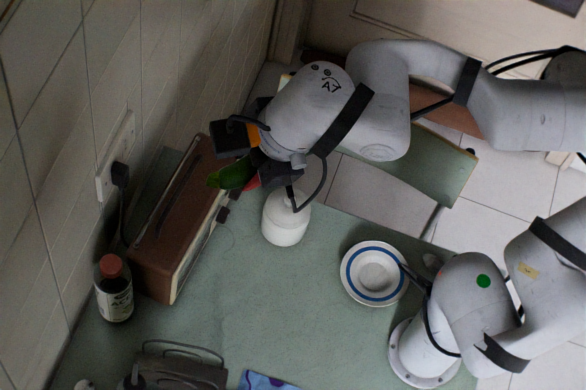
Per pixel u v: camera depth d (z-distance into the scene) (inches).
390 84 41.06
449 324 49.42
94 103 44.62
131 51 47.82
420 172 67.65
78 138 44.05
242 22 79.57
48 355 53.00
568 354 92.47
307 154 49.73
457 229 97.65
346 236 62.57
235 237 61.50
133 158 57.39
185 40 59.77
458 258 49.55
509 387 90.07
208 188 56.72
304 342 58.70
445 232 97.30
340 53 105.13
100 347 56.78
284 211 59.29
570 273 45.96
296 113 40.19
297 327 59.11
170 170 63.20
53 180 42.42
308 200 44.43
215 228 61.62
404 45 41.75
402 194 98.77
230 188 49.20
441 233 97.19
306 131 40.90
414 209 98.11
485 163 101.99
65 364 55.96
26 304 44.92
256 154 44.72
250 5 80.40
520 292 47.18
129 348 57.01
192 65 65.08
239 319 58.87
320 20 101.37
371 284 60.97
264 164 45.10
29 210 40.51
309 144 42.34
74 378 55.62
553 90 40.80
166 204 55.79
